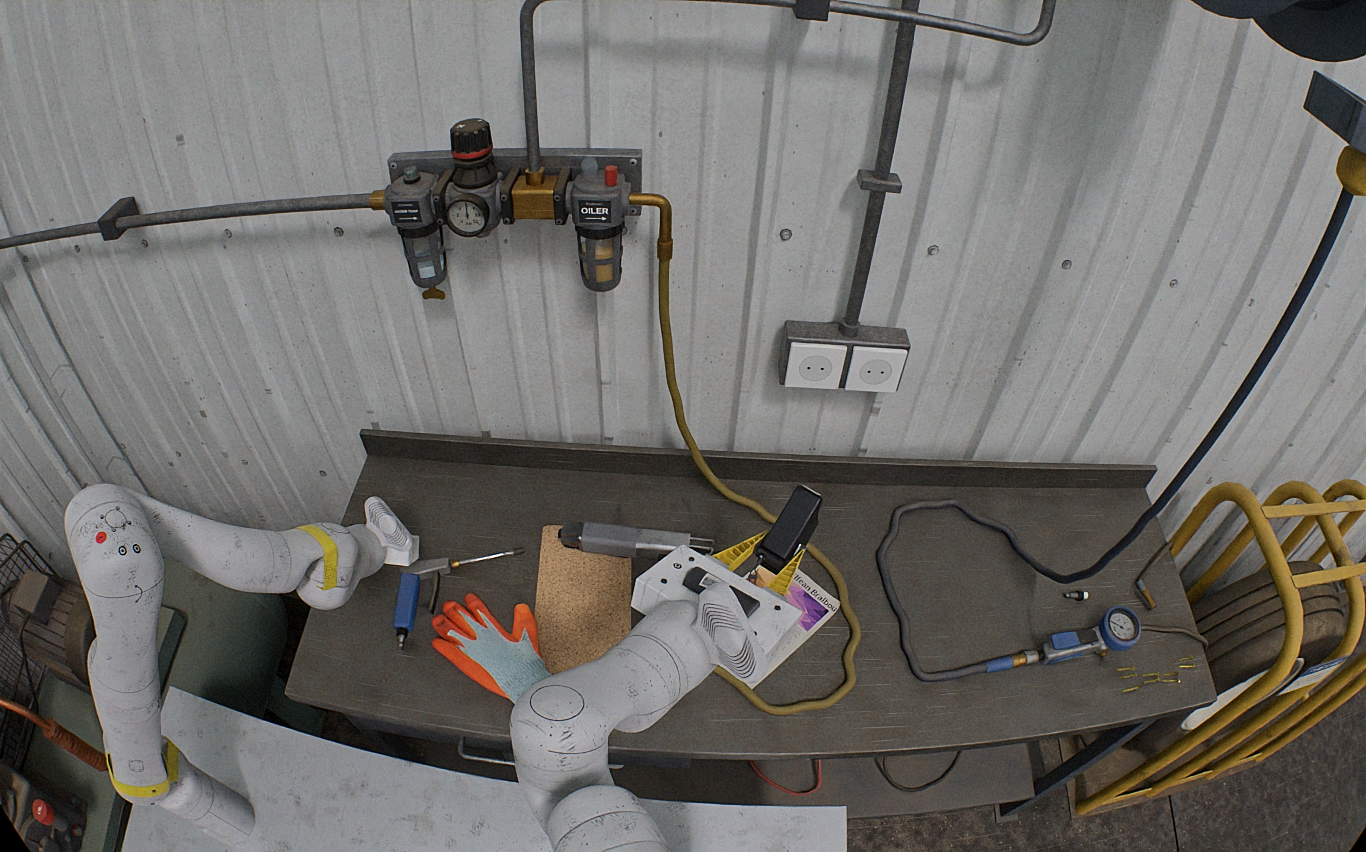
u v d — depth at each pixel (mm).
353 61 805
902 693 975
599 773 458
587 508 1211
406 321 1122
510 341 1146
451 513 1186
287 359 1188
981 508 1236
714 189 948
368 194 868
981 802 1402
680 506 1223
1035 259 993
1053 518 1218
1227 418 600
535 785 445
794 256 1019
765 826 907
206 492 1515
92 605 423
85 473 1310
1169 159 840
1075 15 719
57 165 854
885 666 1009
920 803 1413
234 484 1478
